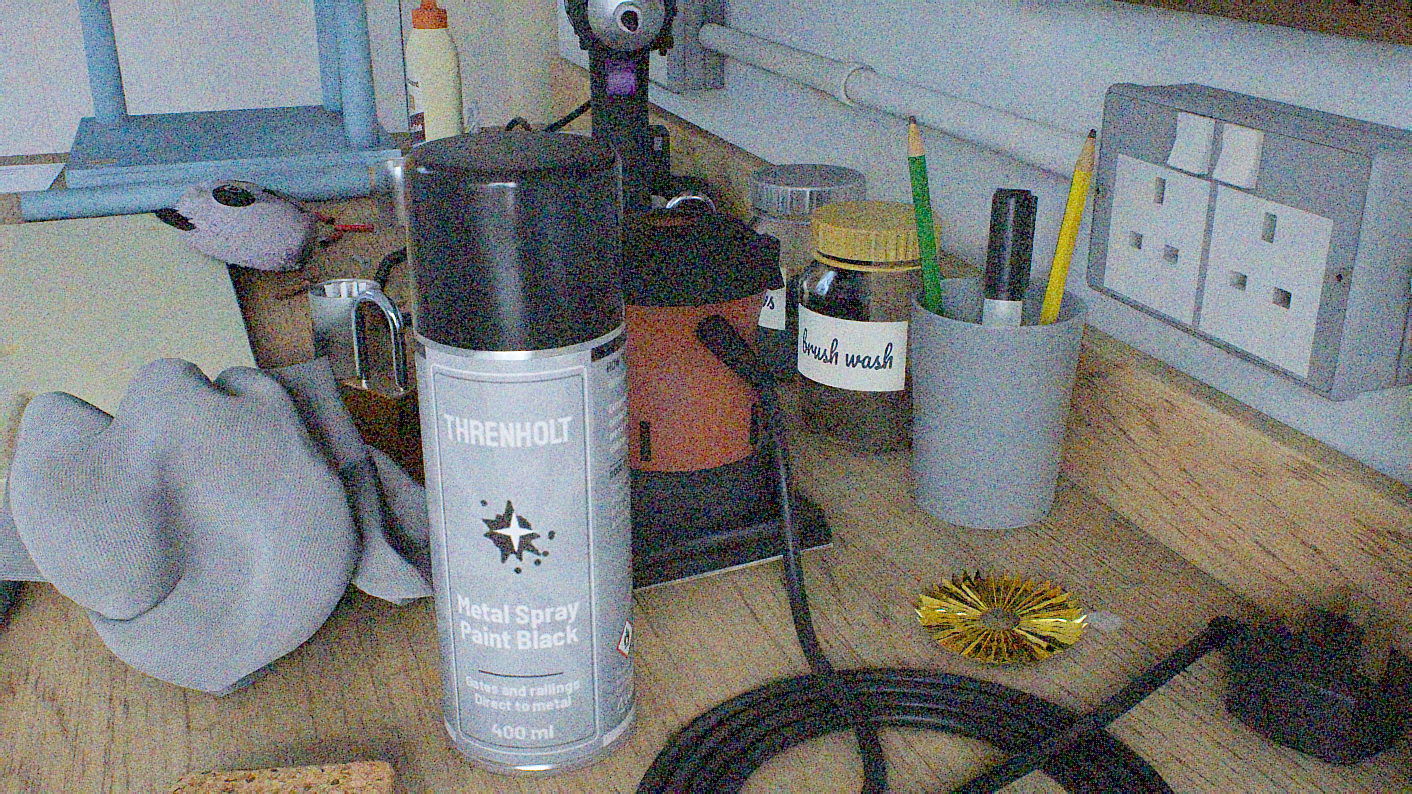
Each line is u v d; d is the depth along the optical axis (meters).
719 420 0.563
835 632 0.527
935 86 0.771
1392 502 0.474
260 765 0.450
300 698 0.486
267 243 0.928
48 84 2.109
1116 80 0.618
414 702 0.483
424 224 0.388
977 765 0.450
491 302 0.387
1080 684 0.494
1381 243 0.442
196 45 2.161
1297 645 0.459
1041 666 0.505
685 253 0.540
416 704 0.482
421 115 1.215
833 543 0.596
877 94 0.786
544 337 0.392
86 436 0.474
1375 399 0.500
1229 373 0.572
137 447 0.479
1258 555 0.538
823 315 0.671
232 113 1.429
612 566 0.433
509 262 0.382
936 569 0.574
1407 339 0.464
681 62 1.057
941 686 0.481
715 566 0.569
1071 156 0.618
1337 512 0.496
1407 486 0.485
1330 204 0.452
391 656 0.511
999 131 0.671
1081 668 0.504
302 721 0.473
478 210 0.378
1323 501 0.502
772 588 0.559
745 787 0.439
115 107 1.371
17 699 0.485
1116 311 0.639
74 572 0.462
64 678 0.498
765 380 0.513
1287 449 0.517
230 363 0.754
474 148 0.402
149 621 0.479
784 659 0.510
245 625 0.482
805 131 0.945
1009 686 0.493
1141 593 0.556
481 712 0.439
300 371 0.560
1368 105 0.487
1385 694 0.441
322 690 0.490
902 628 0.530
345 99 1.247
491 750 0.443
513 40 1.535
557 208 0.381
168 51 2.150
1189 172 0.514
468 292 0.387
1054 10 0.656
